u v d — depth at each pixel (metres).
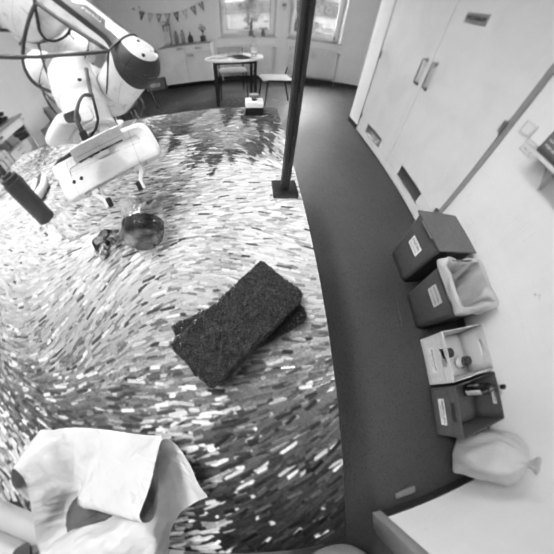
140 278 0.387
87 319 0.344
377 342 1.202
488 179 0.901
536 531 0.278
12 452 0.212
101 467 0.213
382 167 2.057
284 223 0.454
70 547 0.115
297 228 0.449
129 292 0.373
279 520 0.216
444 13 0.719
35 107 1.685
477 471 0.629
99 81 0.261
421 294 1.187
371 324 1.254
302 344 0.341
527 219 0.701
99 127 0.274
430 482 0.800
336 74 3.473
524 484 0.499
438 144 1.232
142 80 0.274
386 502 0.775
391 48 1.351
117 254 0.411
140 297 0.369
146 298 0.369
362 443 0.943
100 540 0.132
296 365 0.326
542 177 0.547
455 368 1.099
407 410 1.012
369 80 1.891
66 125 0.221
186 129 0.664
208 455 0.260
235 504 0.227
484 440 0.708
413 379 1.094
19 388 0.268
